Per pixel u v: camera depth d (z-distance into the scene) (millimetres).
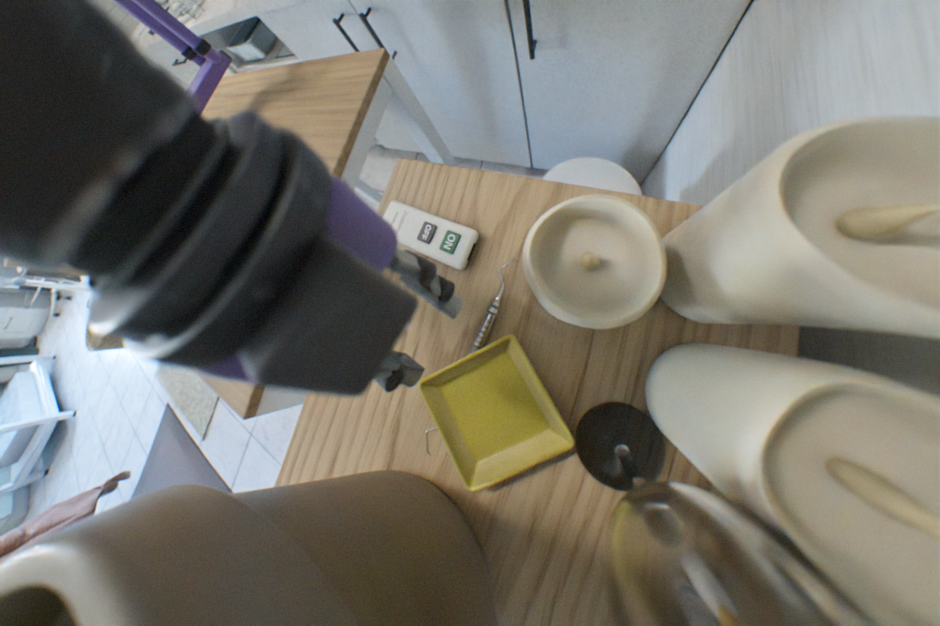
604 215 161
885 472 81
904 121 77
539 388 195
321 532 106
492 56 626
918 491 78
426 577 110
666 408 144
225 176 54
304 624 65
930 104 142
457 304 169
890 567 76
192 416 1389
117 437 1603
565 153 885
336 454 251
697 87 494
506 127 869
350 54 409
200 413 1377
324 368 60
